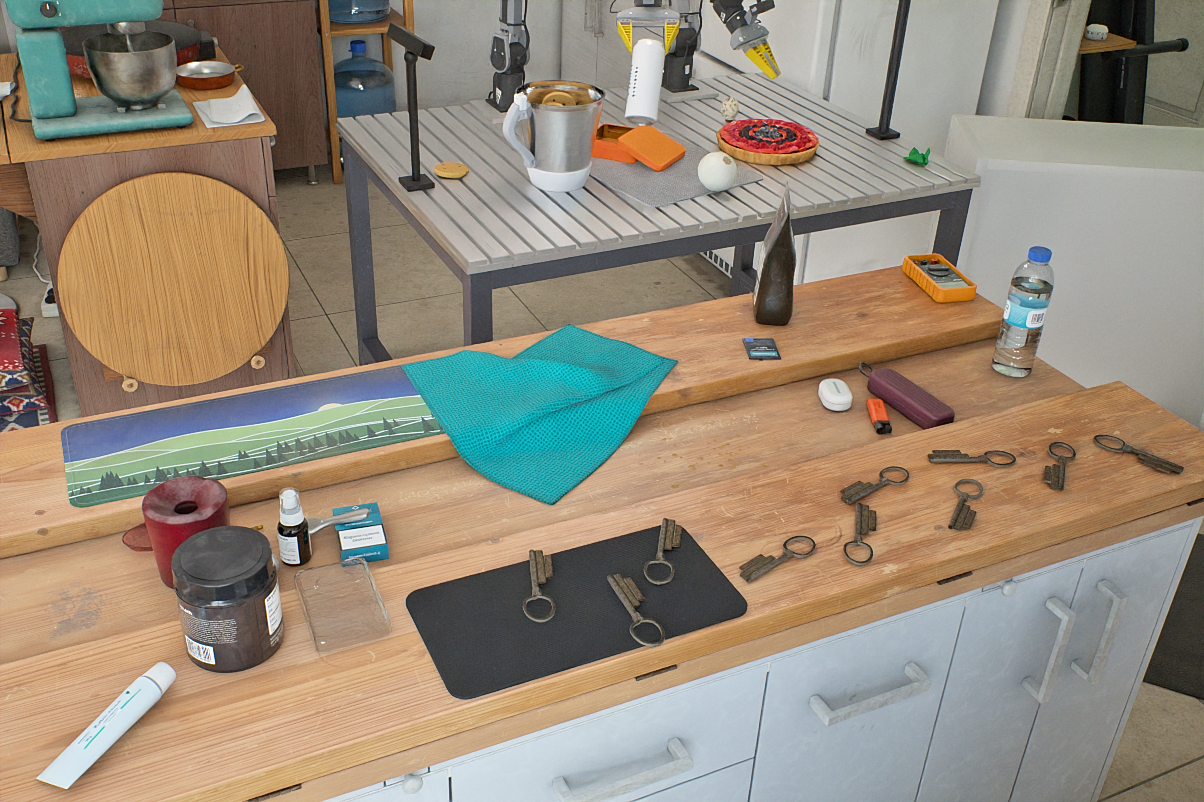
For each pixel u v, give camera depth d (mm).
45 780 1085
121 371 2826
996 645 1612
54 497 1460
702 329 1900
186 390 3014
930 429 1666
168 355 2860
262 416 1631
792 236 1876
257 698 1188
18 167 2913
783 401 1785
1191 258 2970
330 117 4502
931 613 1508
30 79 2608
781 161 2669
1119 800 2179
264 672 1219
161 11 2659
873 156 2750
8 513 1429
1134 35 3960
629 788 1347
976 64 3520
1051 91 3506
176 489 1370
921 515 1492
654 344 1851
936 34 3402
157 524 1316
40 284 3809
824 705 1470
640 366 1772
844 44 3283
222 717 1165
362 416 1640
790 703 1471
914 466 1585
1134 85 4018
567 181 2473
